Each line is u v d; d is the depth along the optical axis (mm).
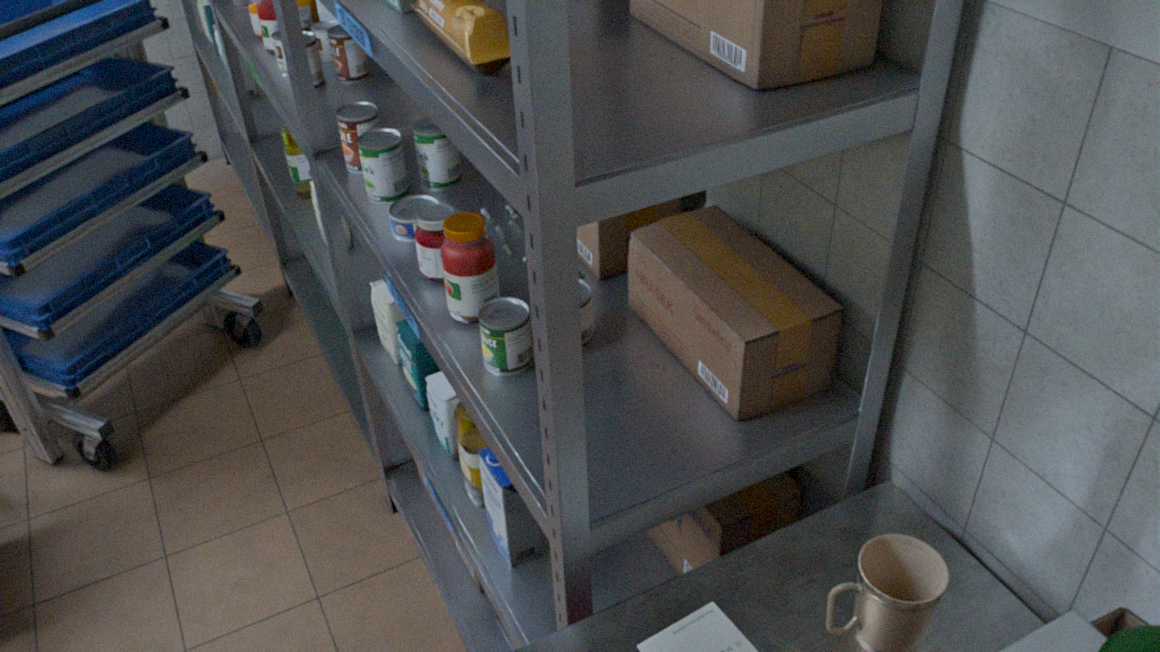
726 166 871
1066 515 996
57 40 2128
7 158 2088
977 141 953
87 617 2181
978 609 1060
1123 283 851
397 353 1975
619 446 1169
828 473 1389
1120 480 919
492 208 1646
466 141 927
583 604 1129
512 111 931
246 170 3685
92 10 2432
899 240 1041
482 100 954
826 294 1187
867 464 1260
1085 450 947
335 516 2405
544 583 1538
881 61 1003
